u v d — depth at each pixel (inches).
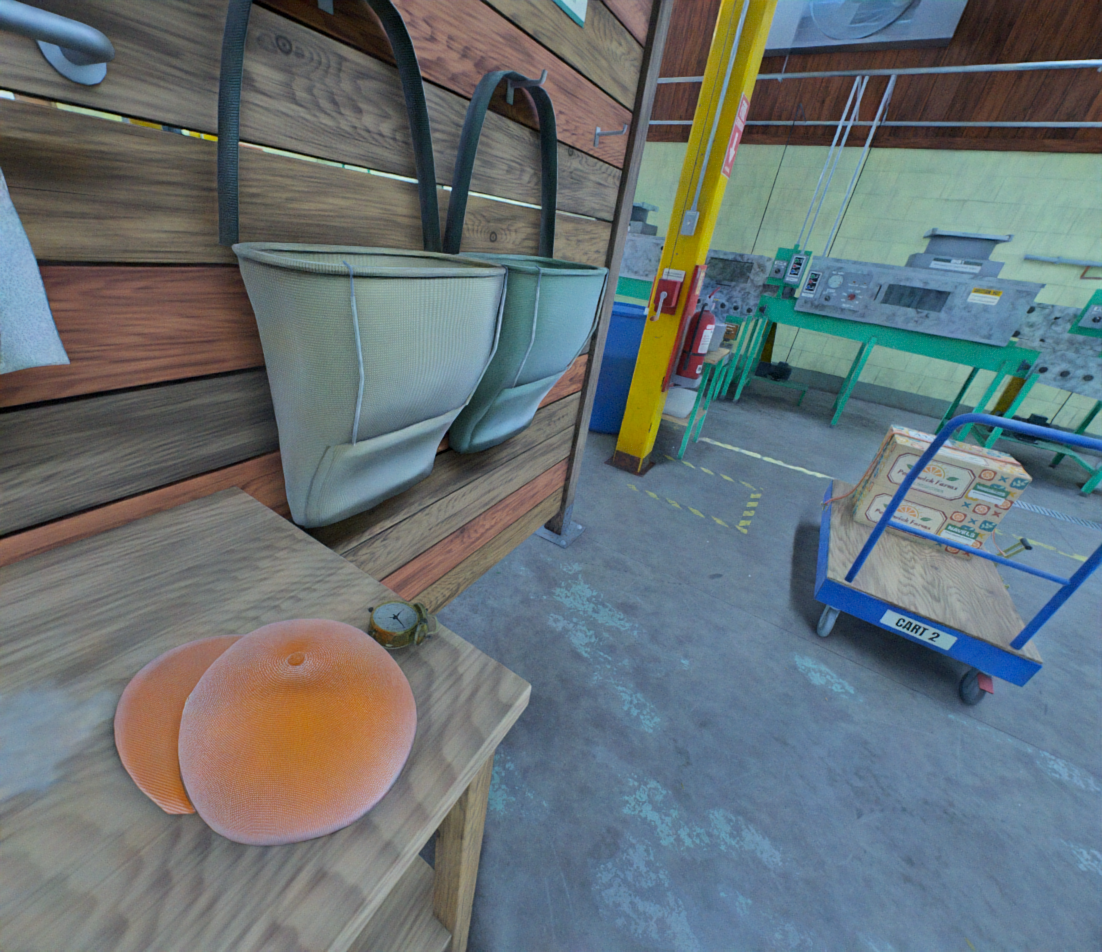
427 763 15.84
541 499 73.72
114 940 11.32
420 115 29.87
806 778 50.41
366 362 24.04
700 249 89.07
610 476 109.42
